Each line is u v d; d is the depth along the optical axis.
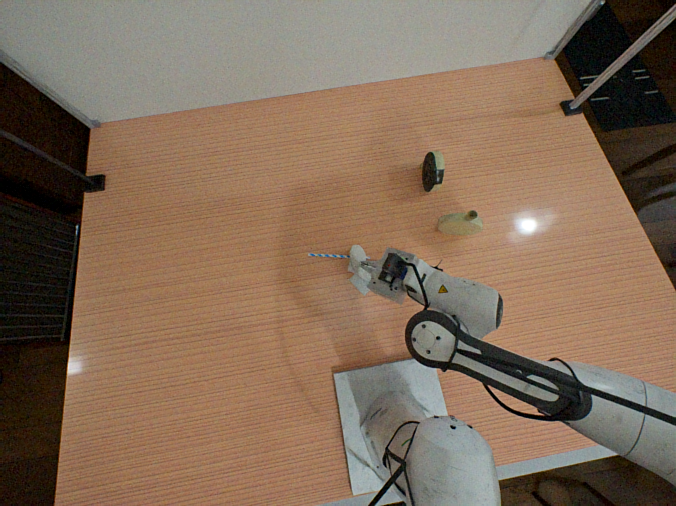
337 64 0.832
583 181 0.810
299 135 0.864
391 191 0.806
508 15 0.779
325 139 0.859
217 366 0.676
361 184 0.814
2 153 1.265
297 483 0.607
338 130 0.868
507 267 0.739
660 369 0.665
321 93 0.910
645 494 1.246
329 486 0.605
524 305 0.711
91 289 0.733
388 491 0.581
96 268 0.749
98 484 0.610
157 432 0.637
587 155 0.835
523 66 0.935
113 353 0.687
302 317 0.707
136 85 0.782
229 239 0.769
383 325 0.700
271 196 0.805
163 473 0.614
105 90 0.780
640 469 1.273
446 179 0.816
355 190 0.808
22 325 1.199
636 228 0.767
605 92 1.880
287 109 0.893
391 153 0.843
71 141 1.628
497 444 0.624
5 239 1.191
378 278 0.595
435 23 0.764
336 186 0.813
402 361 0.660
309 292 0.725
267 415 0.645
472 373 0.376
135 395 0.659
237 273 0.741
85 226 0.784
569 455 0.619
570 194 0.798
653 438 0.291
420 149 0.846
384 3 0.690
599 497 1.171
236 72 0.799
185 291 0.729
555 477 1.267
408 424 0.481
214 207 0.797
